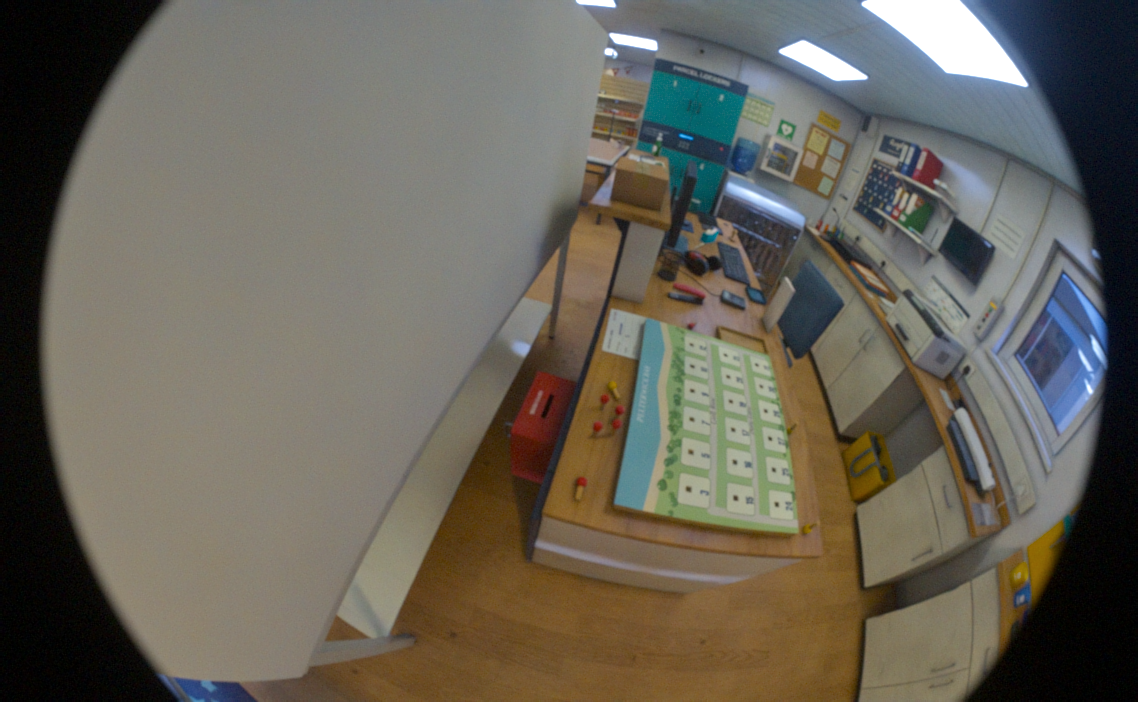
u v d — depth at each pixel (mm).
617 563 768
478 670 709
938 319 1146
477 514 1184
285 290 224
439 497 1002
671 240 1335
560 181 1034
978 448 591
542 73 575
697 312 1153
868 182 2041
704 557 590
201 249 123
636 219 929
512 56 435
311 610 265
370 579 725
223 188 125
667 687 704
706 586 854
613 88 5335
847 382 1692
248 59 85
